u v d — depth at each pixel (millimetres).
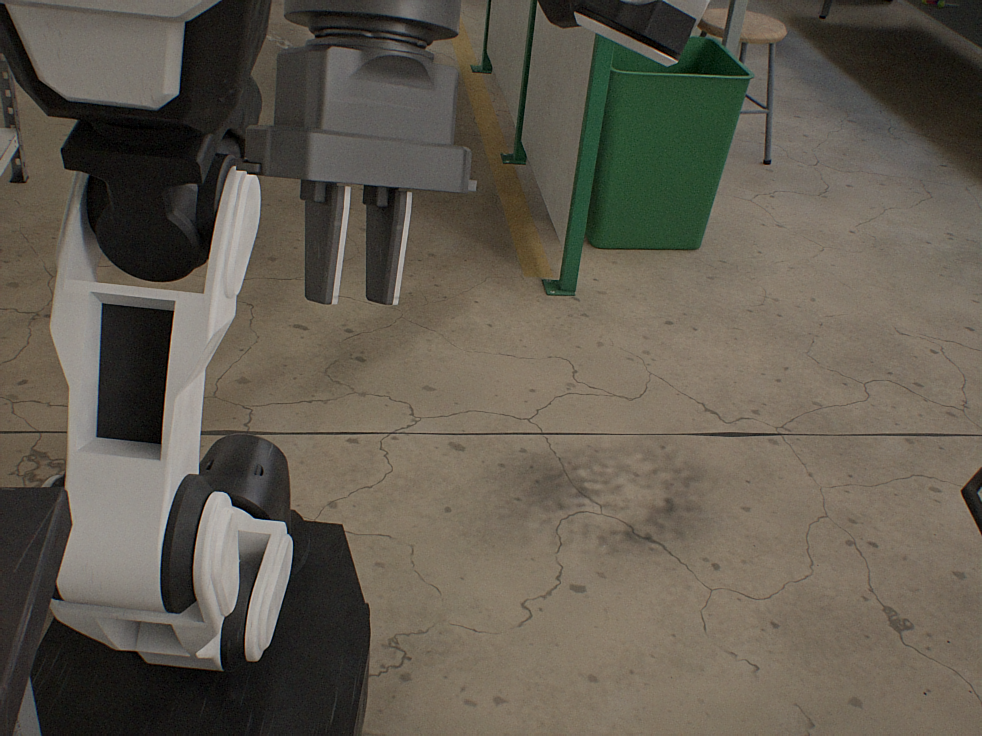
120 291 1064
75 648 1531
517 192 3389
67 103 955
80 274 1103
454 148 566
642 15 696
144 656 1401
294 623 1607
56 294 1062
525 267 2977
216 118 985
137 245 1088
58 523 766
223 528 1115
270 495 1597
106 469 1072
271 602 1448
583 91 2700
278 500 1613
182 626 1182
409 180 553
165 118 959
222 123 998
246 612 1410
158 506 1074
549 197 3084
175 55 909
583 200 2742
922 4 4693
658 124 2907
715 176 3026
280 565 1495
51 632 1551
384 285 576
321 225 553
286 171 520
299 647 1570
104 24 886
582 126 2664
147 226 1070
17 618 684
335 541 1760
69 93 935
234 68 951
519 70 3574
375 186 567
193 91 939
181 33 897
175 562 1076
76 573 1077
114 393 1115
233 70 952
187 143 1028
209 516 1102
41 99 954
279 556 1504
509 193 3377
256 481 1592
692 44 3143
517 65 3611
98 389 1115
